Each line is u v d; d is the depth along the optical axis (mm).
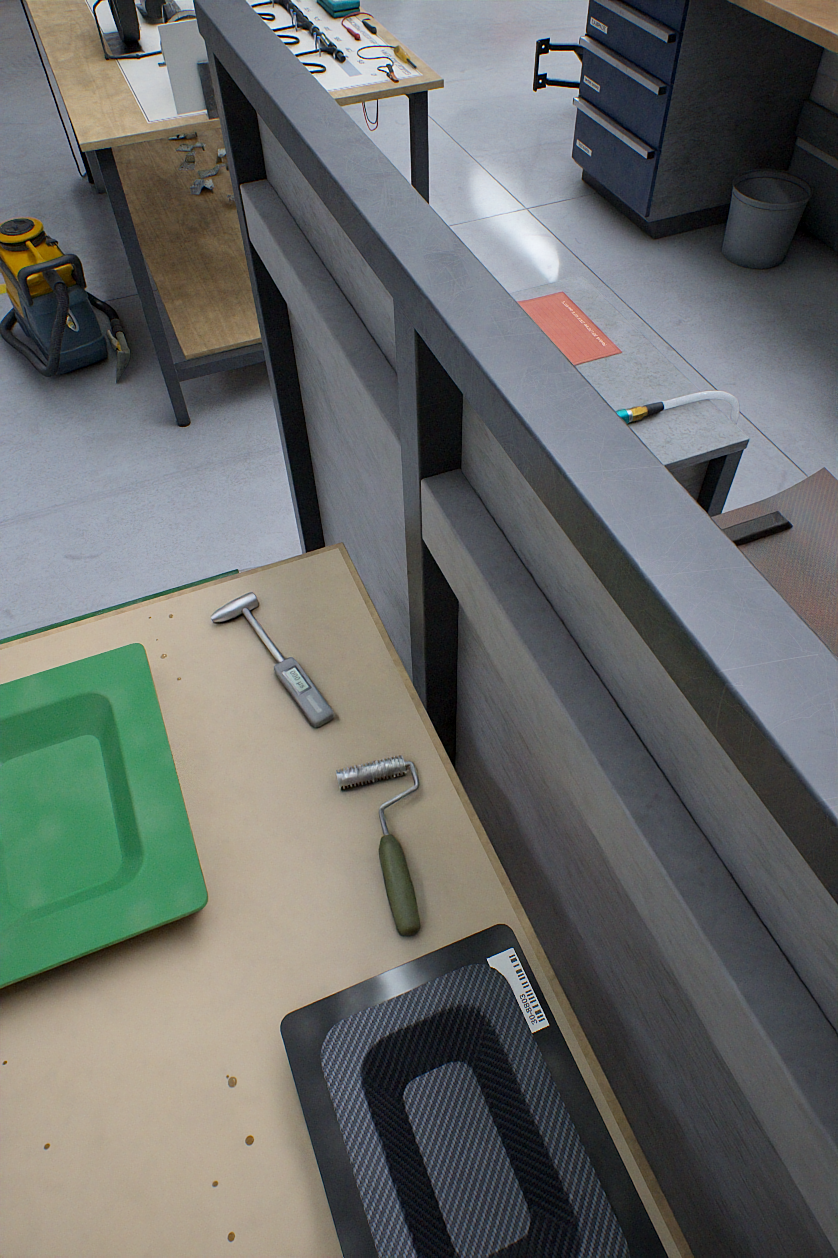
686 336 2948
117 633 1060
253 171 1170
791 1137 488
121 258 3365
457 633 986
